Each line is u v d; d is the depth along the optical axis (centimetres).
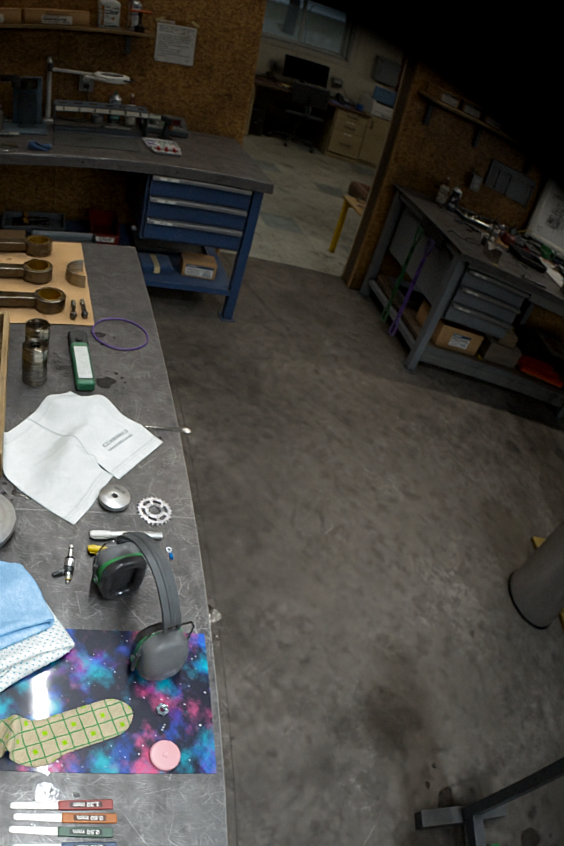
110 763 102.1
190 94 229.6
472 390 287.7
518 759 188.7
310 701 202.2
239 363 281.1
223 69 210.8
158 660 100.2
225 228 247.0
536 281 209.5
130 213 307.8
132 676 108.8
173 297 307.2
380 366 289.1
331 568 226.5
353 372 284.2
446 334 265.1
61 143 226.9
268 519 236.5
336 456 253.9
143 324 154.5
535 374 270.0
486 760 189.4
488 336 264.7
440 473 253.0
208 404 265.9
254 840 182.0
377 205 266.3
